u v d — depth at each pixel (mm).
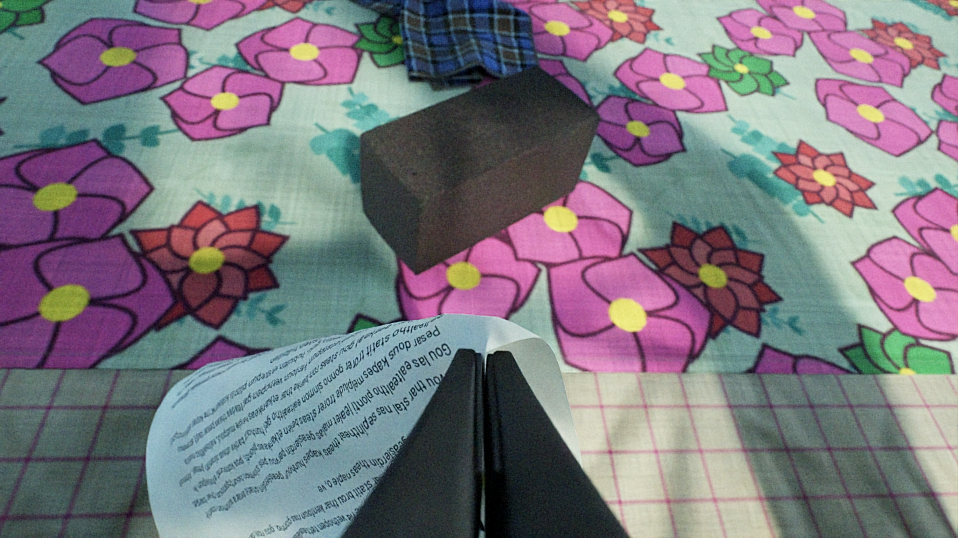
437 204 303
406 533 57
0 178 351
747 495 293
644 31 553
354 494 162
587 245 379
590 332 339
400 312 330
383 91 448
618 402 315
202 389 212
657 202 413
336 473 163
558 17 548
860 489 303
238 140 396
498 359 103
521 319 338
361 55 472
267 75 441
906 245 419
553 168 360
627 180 423
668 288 366
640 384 324
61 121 385
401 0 499
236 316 315
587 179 418
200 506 216
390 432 144
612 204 405
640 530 276
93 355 292
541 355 127
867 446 319
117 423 275
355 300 331
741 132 476
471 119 334
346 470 160
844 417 328
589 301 352
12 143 369
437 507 61
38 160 363
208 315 314
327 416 157
